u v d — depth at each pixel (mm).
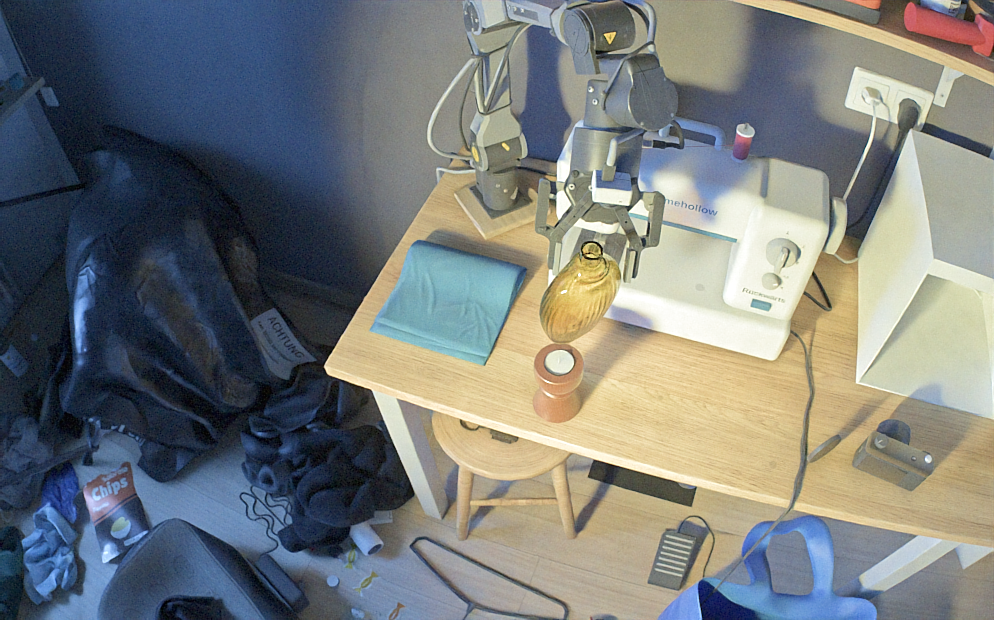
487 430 1246
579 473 1648
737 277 888
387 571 1501
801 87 966
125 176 1523
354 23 1204
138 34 1421
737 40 953
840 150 1022
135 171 1524
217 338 1615
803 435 876
